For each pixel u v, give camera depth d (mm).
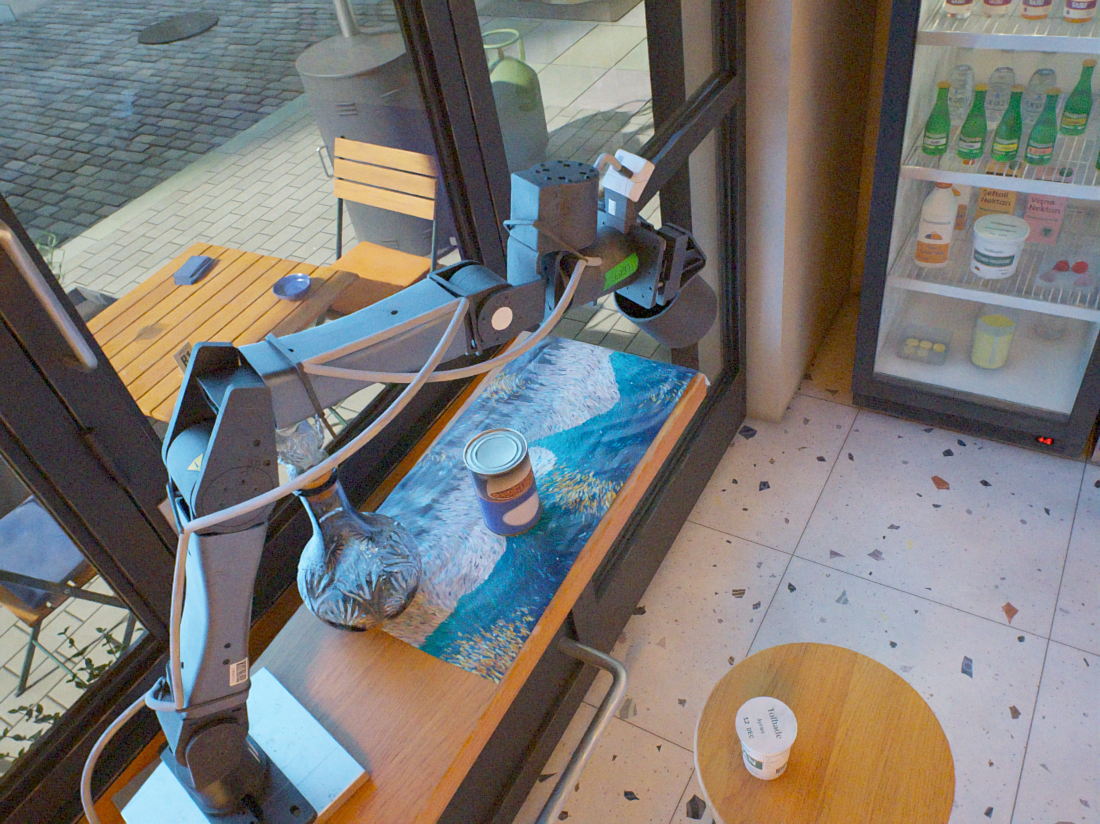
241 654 736
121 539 840
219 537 663
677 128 1746
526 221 718
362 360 667
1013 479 2329
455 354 722
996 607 2061
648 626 2165
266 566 1021
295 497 1050
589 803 1866
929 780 1079
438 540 1072
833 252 2674
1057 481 2302
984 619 2043
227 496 643
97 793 892
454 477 1149
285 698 920
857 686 1183
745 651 2075
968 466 2384
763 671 1220
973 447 2431
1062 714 1855
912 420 2540
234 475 638
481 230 1225
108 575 850
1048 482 2304
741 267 2257
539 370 1285
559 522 1065
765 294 2319
